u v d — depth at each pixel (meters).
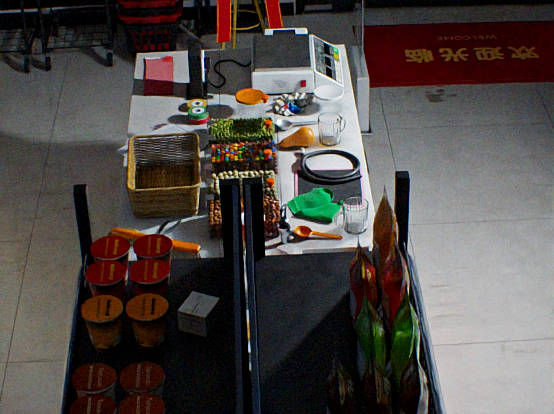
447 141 6.162
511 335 4.965
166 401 2.815
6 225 5.680
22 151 6.196
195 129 4.580
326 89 4.651
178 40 7.116
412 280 3.158
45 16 7.276
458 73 6.708
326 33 7.135
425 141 6.167
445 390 4.720
